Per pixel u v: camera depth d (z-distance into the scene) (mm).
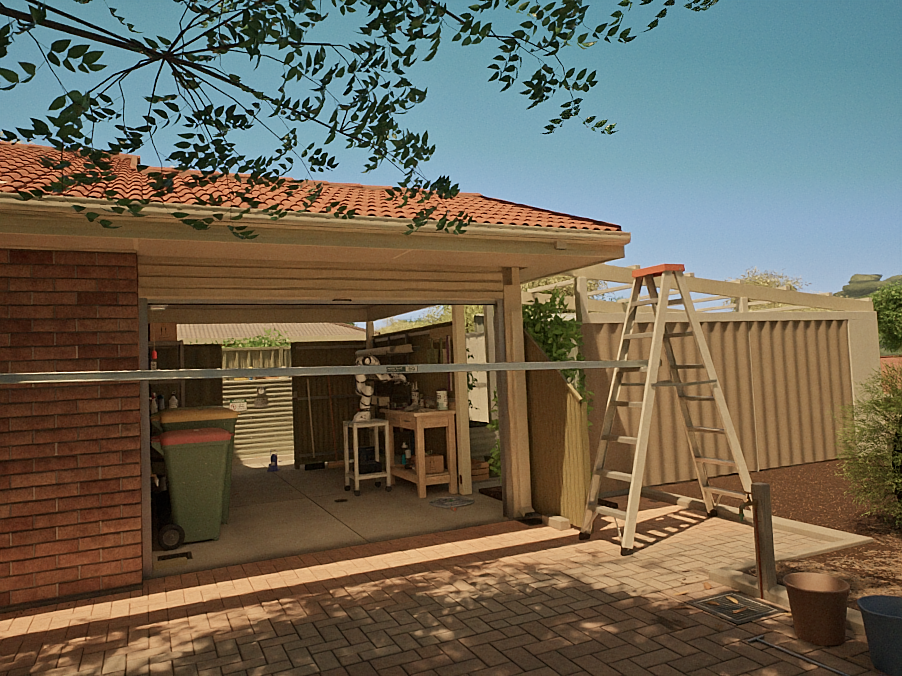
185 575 4486
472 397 11963
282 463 9783
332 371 3865
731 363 7159
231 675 2960
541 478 5632
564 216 6175
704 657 2935
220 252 4554
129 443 4256
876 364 8178
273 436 10136
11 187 3851
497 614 3529
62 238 3910
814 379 7704
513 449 5711
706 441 6953
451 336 6988
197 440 5259
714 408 7028
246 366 10700
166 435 5244
